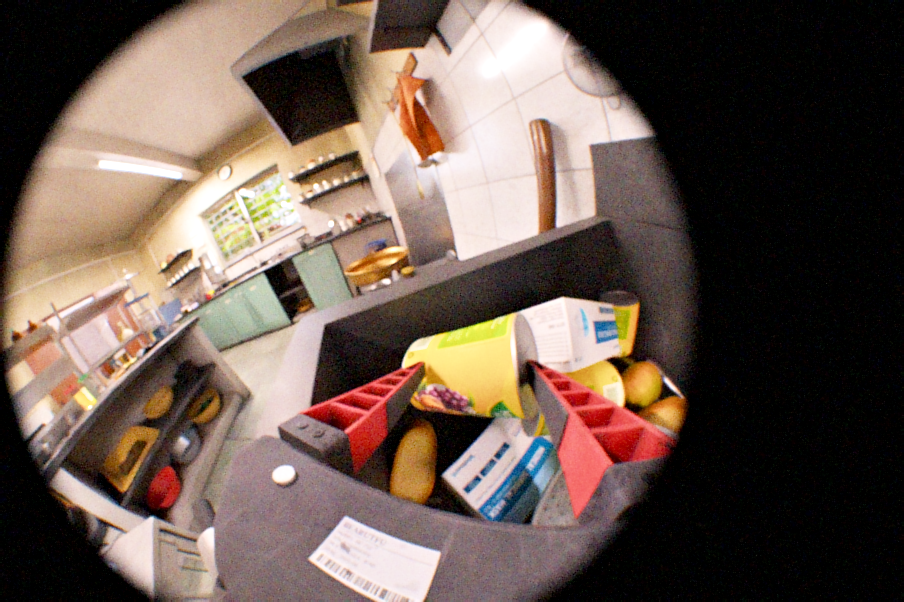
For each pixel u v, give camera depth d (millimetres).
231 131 1634
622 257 125
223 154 1861
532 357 100
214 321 2381
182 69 453
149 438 589
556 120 139
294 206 2432
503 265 174
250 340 2583
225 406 1226
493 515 88
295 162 2037
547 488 70
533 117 180
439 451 221
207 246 2452
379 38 218
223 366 1277
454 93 325
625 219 102
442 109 421
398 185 1248
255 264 2636
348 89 1018
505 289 188
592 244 154
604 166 99
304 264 2087
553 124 151
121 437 532
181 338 1120
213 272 2345
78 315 551
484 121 311
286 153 1968
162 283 2651
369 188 2235
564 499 68
